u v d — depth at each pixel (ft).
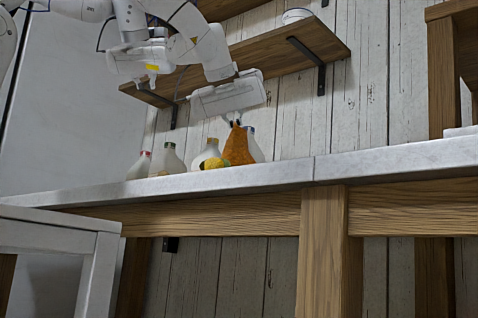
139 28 3.788
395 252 3.689
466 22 2.583
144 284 5.472
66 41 5.529
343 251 1.939
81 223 1.885
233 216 2.439
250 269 4.581
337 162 1.954
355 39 4.446
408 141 3.848
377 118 4.081
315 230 2.036
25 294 4.872
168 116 6.116
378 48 4.253
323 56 4.462
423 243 3.283
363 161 1.875
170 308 5.189
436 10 2.577
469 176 1.725
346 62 4.448
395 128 3.954
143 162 5.147
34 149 5.093
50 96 5.301
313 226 2.047
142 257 5.485
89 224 1.909
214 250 4.970
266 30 5.282
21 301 4.832
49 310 5.063
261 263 4.511
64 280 5.234
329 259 1.956
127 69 4.028
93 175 5.658
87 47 5.755
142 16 3.787
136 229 2.956
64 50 5.497
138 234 2.930
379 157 1.833
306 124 4.583
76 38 5.642
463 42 2.785
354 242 2.032
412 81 3.959
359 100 4.248
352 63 4.400
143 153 5.210
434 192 1.788
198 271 5.048
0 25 2.114
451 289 3.196
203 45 3.220
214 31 3.475
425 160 1.709
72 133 5.482
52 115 5.299
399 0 4.243
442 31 2.534
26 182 4.988
